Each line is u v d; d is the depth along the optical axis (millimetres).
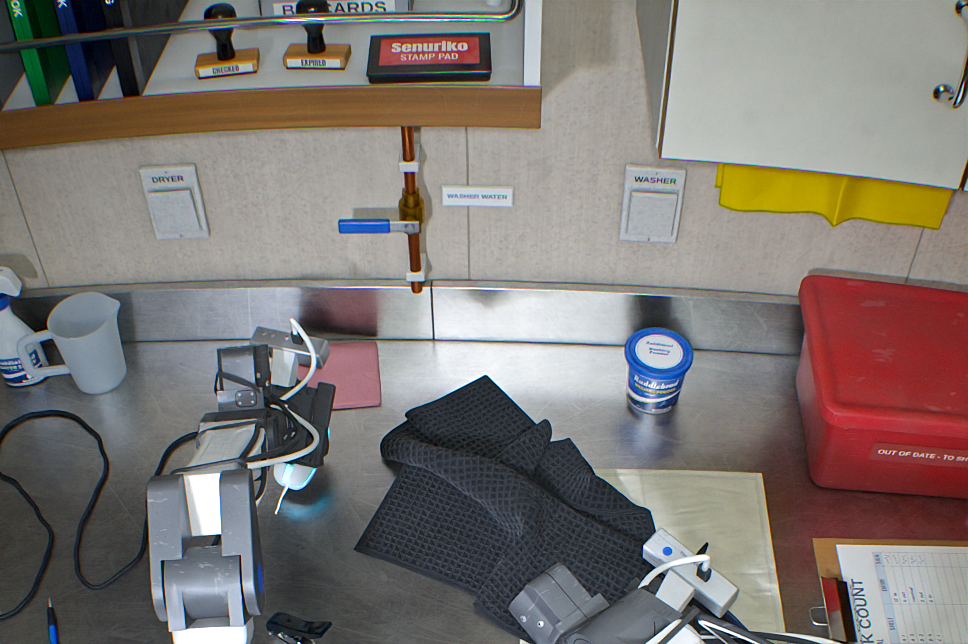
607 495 1409
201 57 971
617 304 1511
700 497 1439
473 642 1334
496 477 1390
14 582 1384
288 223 1437
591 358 1565
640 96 1247
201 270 1509
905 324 1378
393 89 926
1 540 1418
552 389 1535
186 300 1527
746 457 1474
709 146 972
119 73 936
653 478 1454
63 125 952
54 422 1521
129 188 1383
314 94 931
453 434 1481
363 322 1559
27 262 1489
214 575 962
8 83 975
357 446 1486
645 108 1261
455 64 952
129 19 902
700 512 1426
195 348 1587
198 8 1056
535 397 1528
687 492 1443
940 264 1426
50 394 1549
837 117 928
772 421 1506
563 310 1526
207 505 995
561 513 1408
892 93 897
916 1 810
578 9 1148
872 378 1327
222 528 961
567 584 961
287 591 1372
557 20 1163
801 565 1386
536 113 943
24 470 1478
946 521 1421
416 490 1445
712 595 980
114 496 1451
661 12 929
